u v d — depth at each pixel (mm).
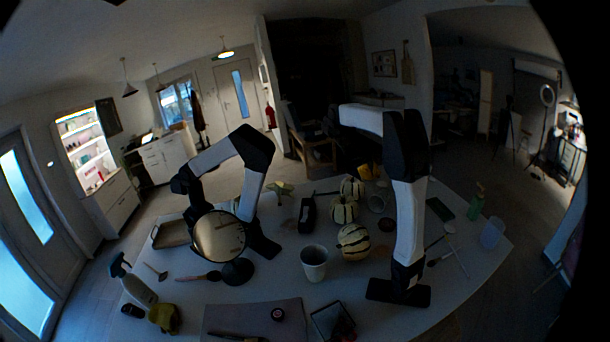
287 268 579
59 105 1307
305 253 516
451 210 572
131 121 3298
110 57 1557
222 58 3996
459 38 2071
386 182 860
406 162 269
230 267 603
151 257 706
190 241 753
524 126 1529
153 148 2978
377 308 385
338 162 2811
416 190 287
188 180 552
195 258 678
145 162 3073
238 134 440
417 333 279
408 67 1972
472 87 3077
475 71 2694
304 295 482
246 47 3935
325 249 490
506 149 1933
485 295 597
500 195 1214
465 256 386
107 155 2340
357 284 469
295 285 517
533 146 1352
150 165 3119
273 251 641
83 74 1449
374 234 611
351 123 428
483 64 2281
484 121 2286
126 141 3094
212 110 4628
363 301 417
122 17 905
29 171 914
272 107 3061
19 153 732
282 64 4247
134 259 1724
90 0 418
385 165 323
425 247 489
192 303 500
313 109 4924
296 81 4505
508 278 541
